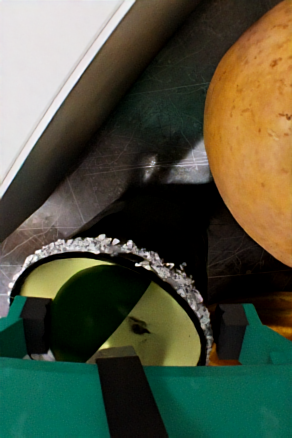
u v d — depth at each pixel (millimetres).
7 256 294
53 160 180
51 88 119
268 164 126
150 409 92
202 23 192
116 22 105
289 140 120
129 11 106
